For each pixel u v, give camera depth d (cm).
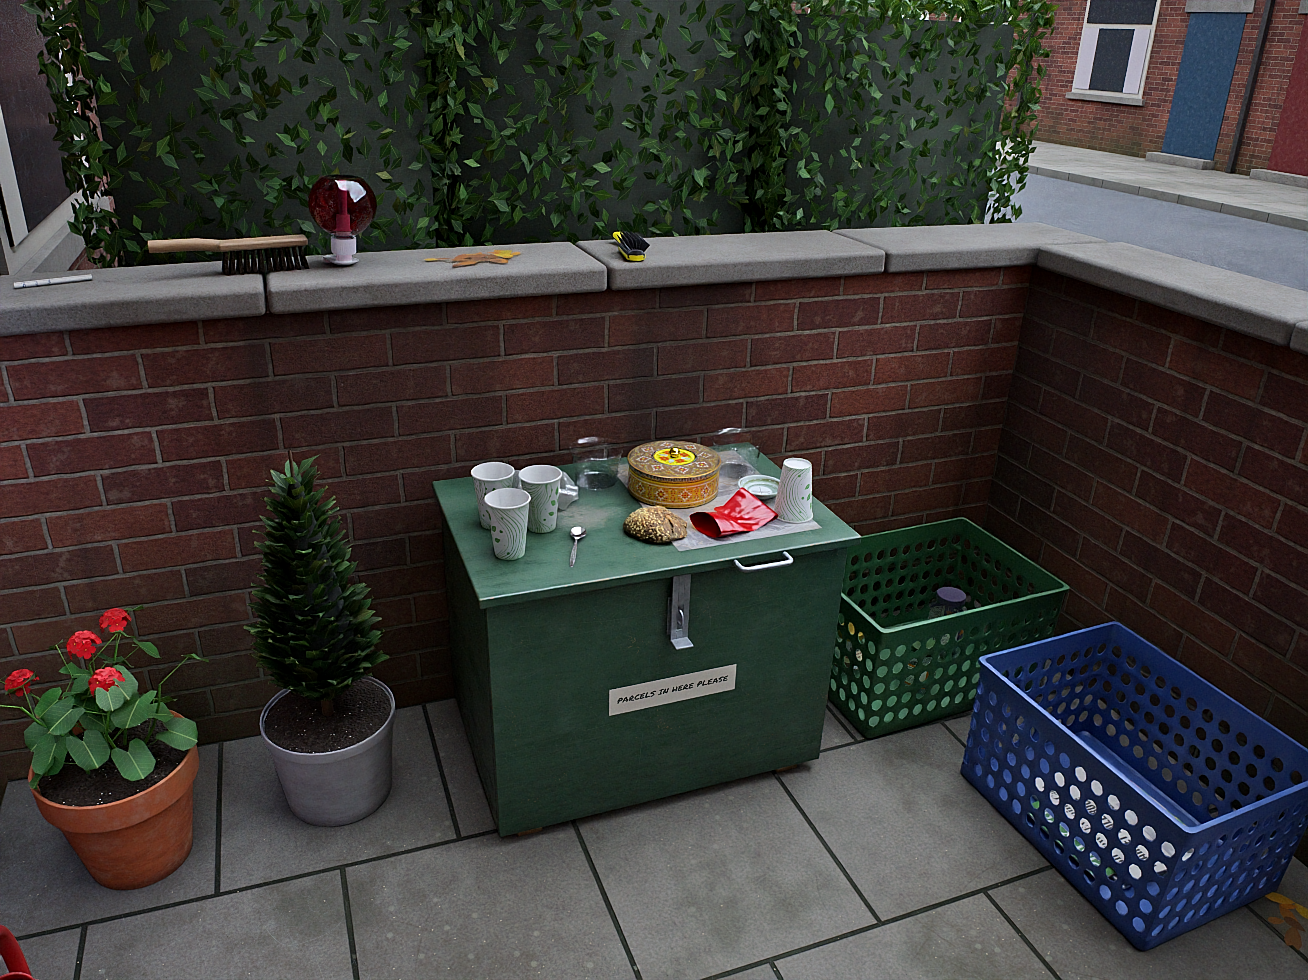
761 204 244.1
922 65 241.9
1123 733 209.6
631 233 204.4
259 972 158.7
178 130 185.5
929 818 195.1
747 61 231.1
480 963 161.9
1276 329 173.9
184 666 200.6
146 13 174.7
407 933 167.0
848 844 188.4
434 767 205.7
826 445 235.2
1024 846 188.4
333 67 195.6
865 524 250.2
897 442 242.6
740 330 213.8
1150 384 205.8
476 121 209.5
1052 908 174.5
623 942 166.6
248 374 180.9
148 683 199.3
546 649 169.6
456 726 218.2
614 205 234.6
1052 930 170.0
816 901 175.5
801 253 210.1
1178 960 164.0
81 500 179.4
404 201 206.3
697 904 174.5
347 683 173.7
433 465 201.6
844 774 206.6
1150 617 213.9
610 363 206.1
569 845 186.7
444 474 203.4
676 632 176.4
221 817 190.4
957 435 248.6
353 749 180.4
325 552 173.9
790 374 223.1
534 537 178.3
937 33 235.8
